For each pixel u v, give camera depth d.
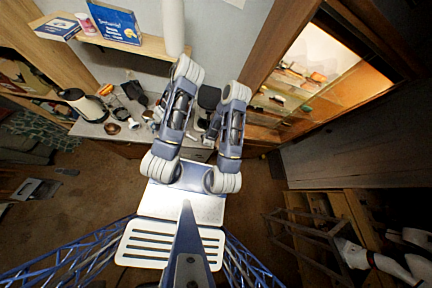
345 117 1.317
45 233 0.958
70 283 0.880
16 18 0.407
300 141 1.749
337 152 1.383
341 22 0.327
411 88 0.860
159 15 0.529
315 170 1.641
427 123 0.785
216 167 0.402
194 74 0.318
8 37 0.396
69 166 1.239
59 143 1.190
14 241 0.873
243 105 0.376
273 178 2.046
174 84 0.316
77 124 0.697
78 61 0.695
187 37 0.625
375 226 0.937
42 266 0.868
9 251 0.840
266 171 2.074
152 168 0.328
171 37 0.477
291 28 0.375
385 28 0.317
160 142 0.323
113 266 1.014
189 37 0.625
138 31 0.484
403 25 0.522
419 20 0.498
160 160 0.339
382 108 1.028
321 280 1.281
